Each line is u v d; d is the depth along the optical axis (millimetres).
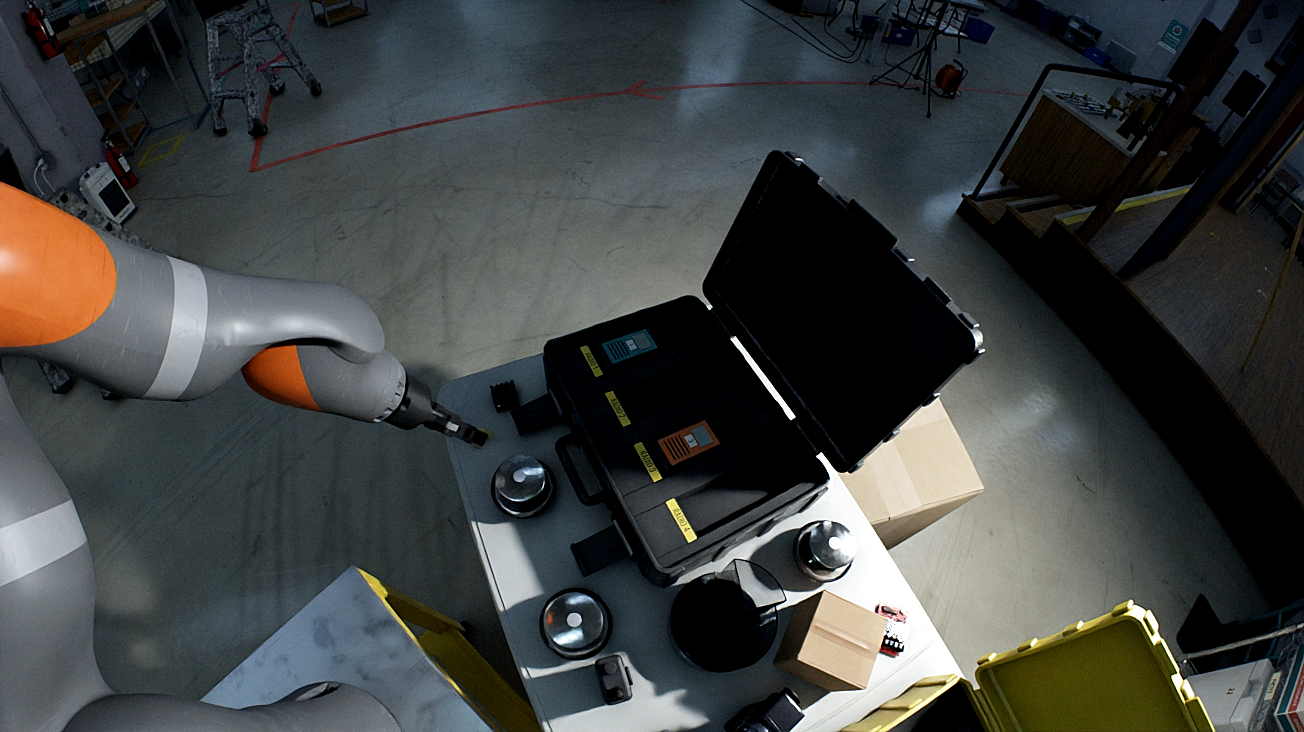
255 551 1246
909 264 580
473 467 767
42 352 205
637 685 609
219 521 1272
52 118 1572
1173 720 340
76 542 213
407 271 1990
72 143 1746
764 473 761
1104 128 2428
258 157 2443
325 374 489
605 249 2189
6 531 160
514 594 661
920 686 610
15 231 165
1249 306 2202
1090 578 1488
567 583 681
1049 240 2301
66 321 212
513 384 834
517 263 2081
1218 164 1384
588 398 770
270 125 2680
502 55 3472
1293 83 1134
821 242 703
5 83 1265
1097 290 2123
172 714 231
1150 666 375
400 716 554
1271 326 2130
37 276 184
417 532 1379
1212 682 972
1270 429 1530
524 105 2953
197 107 2858
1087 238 2092
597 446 724
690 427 755
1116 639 414
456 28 3854
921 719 533
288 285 434
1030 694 500
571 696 590
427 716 561
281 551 1265
